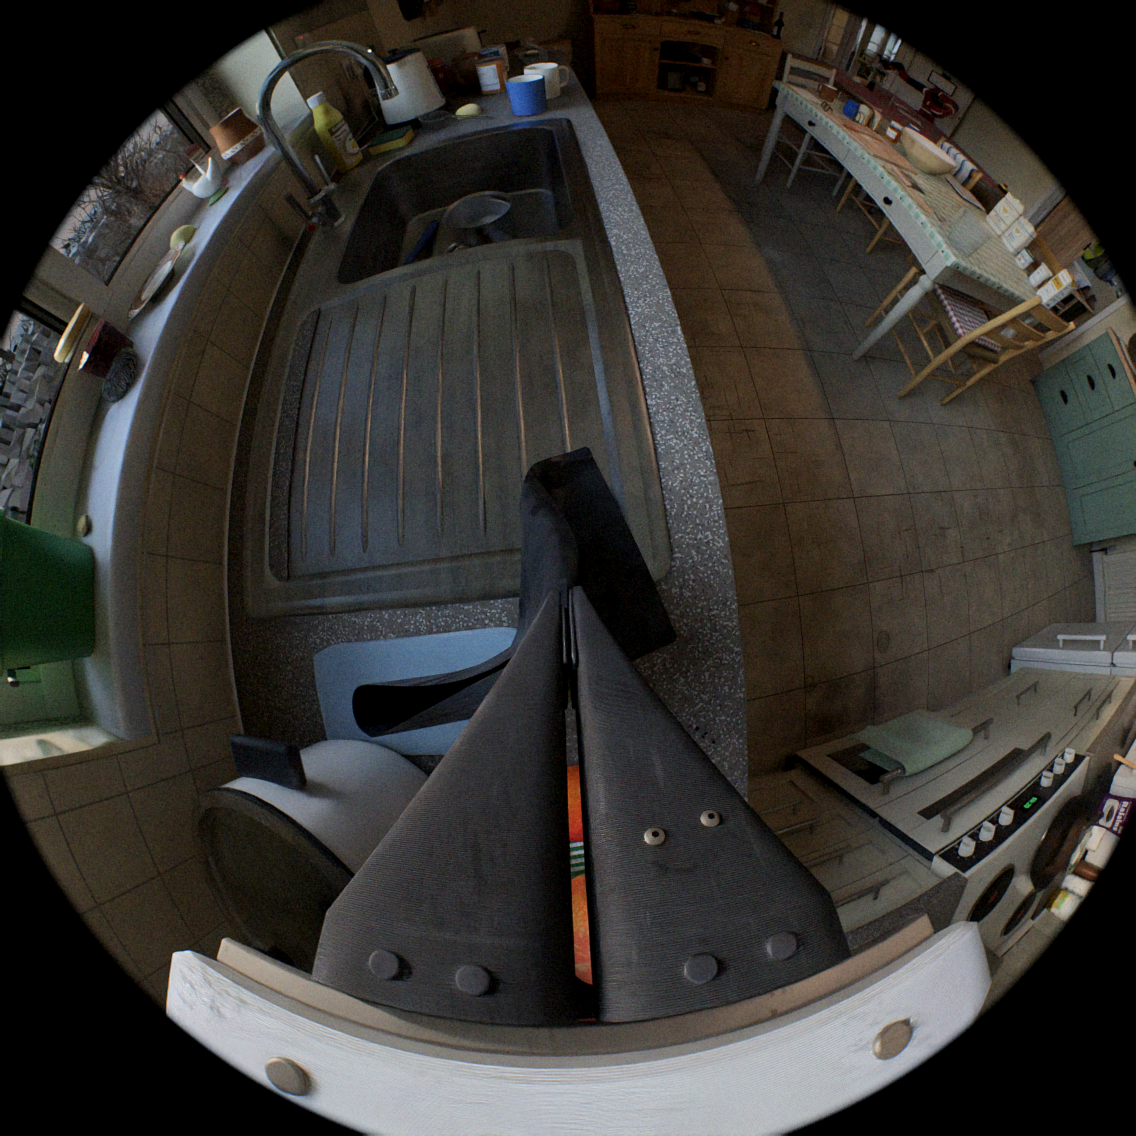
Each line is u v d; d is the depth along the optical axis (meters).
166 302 0.247
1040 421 1.226
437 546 0.375
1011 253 0.567
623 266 0.400
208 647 0.336
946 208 0.591
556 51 0.566
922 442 1.260
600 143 0.444
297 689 0.362
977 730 0.642
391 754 0.324
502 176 0.581
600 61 1.261
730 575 0.354
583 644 0.099
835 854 0.525
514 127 0.463
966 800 0.422
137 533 0.245
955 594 1.179
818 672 1.192
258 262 0.376
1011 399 1.254
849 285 1.364
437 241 0.623
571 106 0.474
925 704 1.139
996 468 1.222
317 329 0.422
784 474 1.276
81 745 0.131
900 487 1.245
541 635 0.102
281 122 0.312
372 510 0.384
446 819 0.050
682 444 0.370
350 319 0.419
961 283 0.677
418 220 0.638
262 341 0.425
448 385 0.395
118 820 0.131
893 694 1.158
